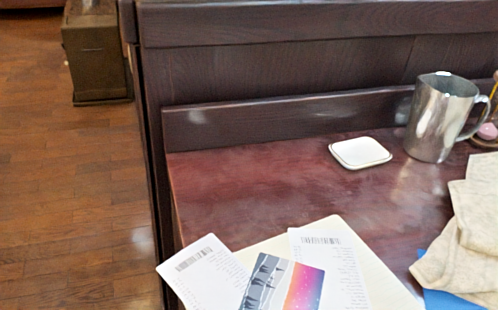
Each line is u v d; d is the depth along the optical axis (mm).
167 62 505
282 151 580
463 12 567
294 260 424
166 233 695
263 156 568
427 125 548
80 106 2254
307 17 508
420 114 553
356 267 422
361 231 465
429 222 484
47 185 1735
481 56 646
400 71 619
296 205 493
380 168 562
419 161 580
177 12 461
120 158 1910
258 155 569
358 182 535
